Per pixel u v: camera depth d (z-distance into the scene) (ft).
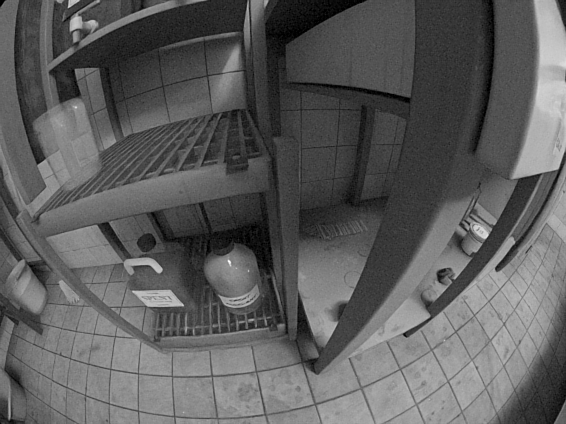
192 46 1.387
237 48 1.528
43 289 1.780
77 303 1.979
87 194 0.636
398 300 0.486
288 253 0.990
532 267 2.015
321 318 1.587
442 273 1.714
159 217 2.503
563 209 2.120
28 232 0.463
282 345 1.944
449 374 1.306
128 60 1.223
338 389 1.492
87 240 2.321
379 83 0.484
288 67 1.315
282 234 0.901
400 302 0.509
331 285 1.855
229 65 1.626
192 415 1.199
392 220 0.388
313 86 0.939
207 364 1.717
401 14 0.278
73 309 1.864
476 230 1.807
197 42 1.374
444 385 1.223
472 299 2.007
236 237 2.670
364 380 1.533
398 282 0.395
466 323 1.760
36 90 0.414
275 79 1.620
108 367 1.368
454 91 0.173
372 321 0.549
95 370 1.252
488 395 0.832
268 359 1.810
